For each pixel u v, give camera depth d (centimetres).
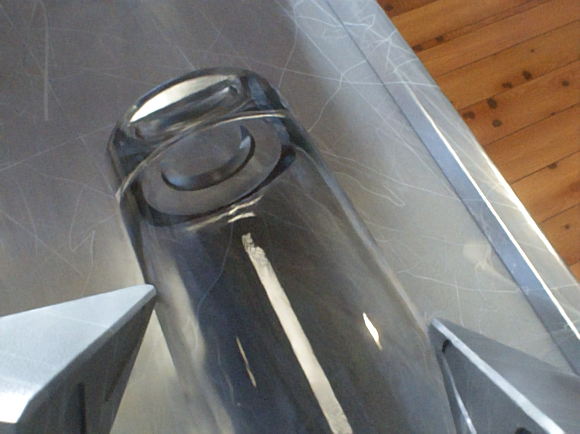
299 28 19.6
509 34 122.9
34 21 19.5
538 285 15.3
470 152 17.0
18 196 16.6
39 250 15.9
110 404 8.3
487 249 16.2
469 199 16.6
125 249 16.0
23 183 16.8
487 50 120.8
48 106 18.0
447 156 17.1
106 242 16.0
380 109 18.2
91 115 17.9
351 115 18.1
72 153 17.3
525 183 107.0
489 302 15.5
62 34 19.3
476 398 8.8
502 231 16.0
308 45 19.3
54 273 15.6
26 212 16.4
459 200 16.9
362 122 18.0
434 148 17.4
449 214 16.6
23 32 19.3
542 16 125.5
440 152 17.2
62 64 18.7
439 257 16.1
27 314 8.2
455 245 16.2
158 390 14.4
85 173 17.0
